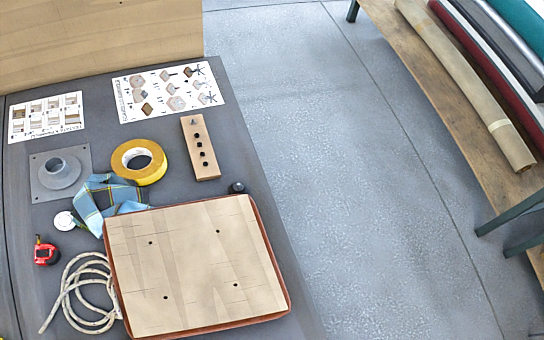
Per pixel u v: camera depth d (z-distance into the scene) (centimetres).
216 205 104.1
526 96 144.6
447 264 196.1
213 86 132.5
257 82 242.9
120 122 123.4
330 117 234.2
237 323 91.8
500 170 196.5
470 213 211.0
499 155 201.0
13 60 114.0
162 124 124.1
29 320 92.3
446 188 217.4
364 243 199.1
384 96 245.6
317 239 198.6
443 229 205.4
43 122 121.6
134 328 87.1
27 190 110.1
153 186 114.0
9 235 103.0
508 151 193.2
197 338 94.9
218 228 101.2
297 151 221.6
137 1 108.5
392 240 200.8
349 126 232.1
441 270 194.4
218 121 126.0
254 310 92.3
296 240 197.6
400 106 242.5
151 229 99.2
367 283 189.3
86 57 123.8
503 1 144.9
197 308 91.1
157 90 130.3
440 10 246.8
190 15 119.6
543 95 136.5
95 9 106.5
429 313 183.3
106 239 98.2
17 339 89.3
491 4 151.9
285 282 103.7
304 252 194.9
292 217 203.2
